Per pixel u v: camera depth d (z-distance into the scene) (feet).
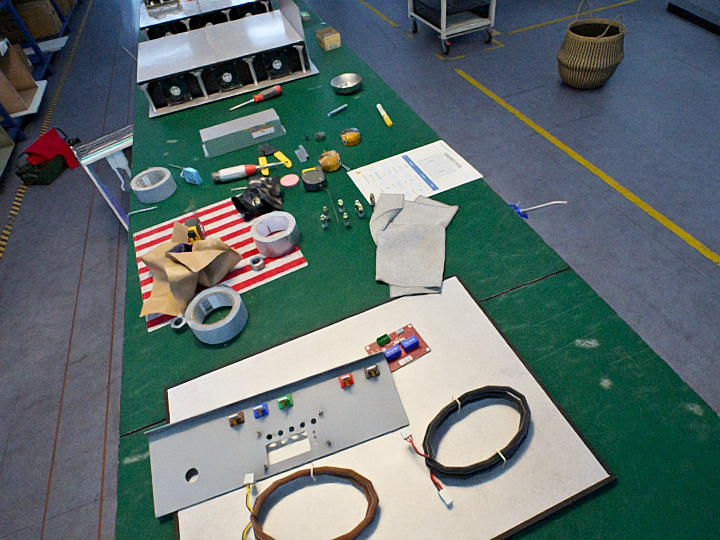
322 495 2.051
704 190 7.044
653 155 7.822
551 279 2.821
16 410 5.669
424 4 12.097
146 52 5.582
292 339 2.682
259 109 4.995
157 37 6.700
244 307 2.863
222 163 4.273
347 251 3.217
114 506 4.697
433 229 3.182
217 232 3.539
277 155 4.201
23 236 8.324
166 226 3.673
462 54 11.783
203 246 3.104
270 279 3.106
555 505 1.908
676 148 7.887
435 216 3.362
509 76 10.579
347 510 1.995
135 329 2.932
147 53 5.550
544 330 2.566
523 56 11.267
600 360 2.395
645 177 7.431
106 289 7.048
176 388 2.542
